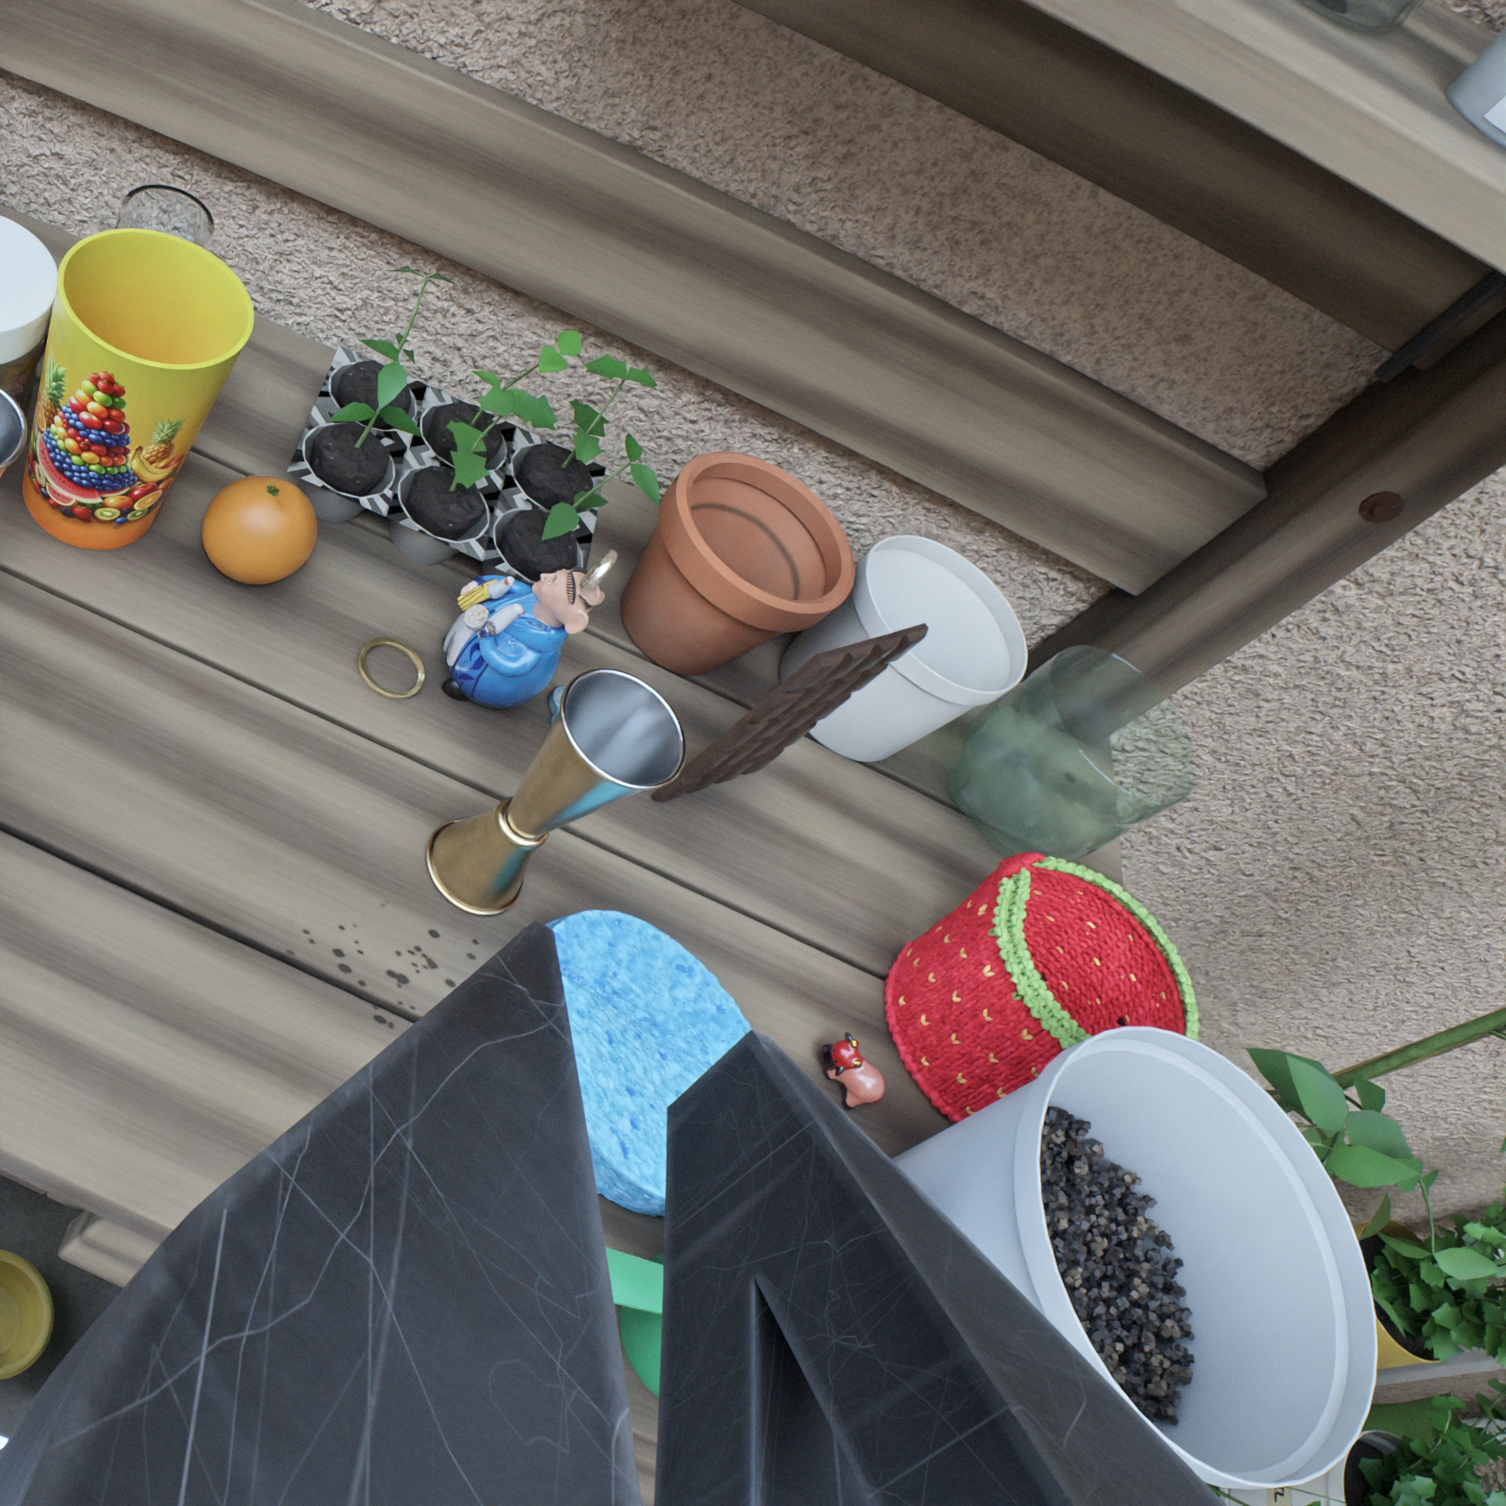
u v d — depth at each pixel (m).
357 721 0.592
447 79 0.590
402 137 0.615
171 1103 0.484
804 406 0.632
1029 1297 0.396
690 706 0.634
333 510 0.642
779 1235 0.077
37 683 0.571
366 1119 0.055
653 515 0.702
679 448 0.707
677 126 0.580
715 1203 0.084
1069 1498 0.050
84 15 0.631
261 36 0.605
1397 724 0.631
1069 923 0.543
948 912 0.596
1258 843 0.729
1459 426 0.472
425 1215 0.051
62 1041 0.489
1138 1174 0.481
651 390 0.688
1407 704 0.620
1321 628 0.613
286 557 0.591
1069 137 0.489
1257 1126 0.439
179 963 0.514
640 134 0.590
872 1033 0.553
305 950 0.527
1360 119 0.309
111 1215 0.476
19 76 0.698
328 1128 0.053
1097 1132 0.486
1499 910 0.682
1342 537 0.529
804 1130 0.079
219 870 0.539
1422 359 0.482
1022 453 0.599
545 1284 0.050
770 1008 0.550
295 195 0.688
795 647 0.647
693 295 0.614
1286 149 0.454
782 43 0.534
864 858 0.604
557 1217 0.055
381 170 0.632
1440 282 0.459
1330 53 0.323
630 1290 0.429
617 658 0.641
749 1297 0.077
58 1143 0.469
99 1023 0.496
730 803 0.606
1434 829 0.665
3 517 0.617
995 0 0.466
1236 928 0.785
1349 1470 0.772
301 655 0.606
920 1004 0.537
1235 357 0.541
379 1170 0.052
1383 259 0.463
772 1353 0.074
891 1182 0.074
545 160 0.595
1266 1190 0.438
